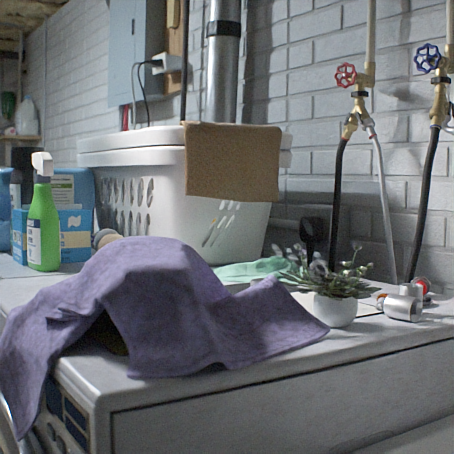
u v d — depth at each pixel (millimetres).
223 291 847
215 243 1330
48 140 3844
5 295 971
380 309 891
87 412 551
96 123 3034
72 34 3375
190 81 2172
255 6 1813
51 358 644
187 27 2067
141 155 1288
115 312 618
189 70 2175
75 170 1605
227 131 1242
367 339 743
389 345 746
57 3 3609
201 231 1304
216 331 687
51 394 657
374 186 1420
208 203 1296
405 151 1333
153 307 638
